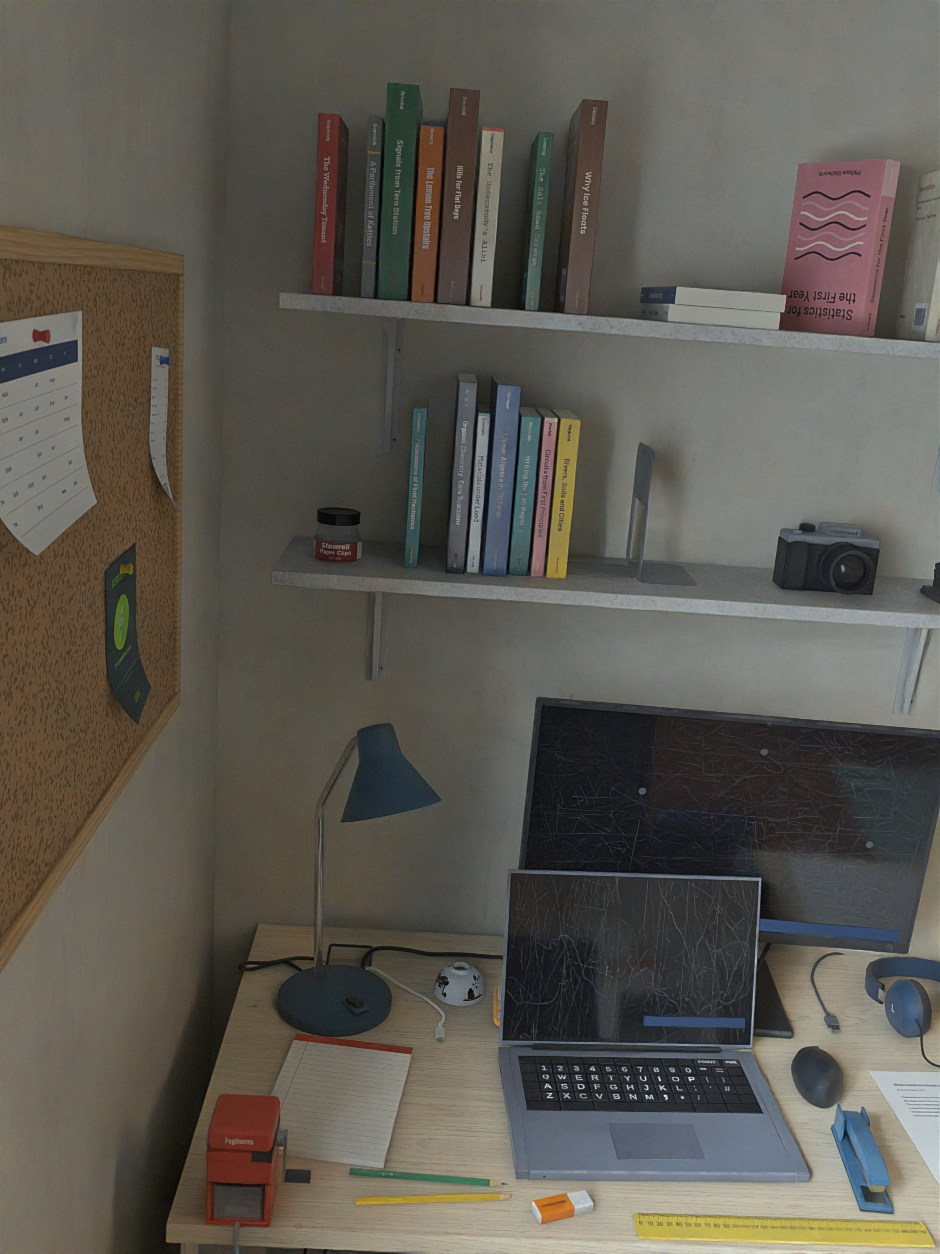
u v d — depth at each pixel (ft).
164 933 4.727
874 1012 5.473
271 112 4.927
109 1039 3.951
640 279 5.141
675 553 5.465
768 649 5.598
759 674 5.630
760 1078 4.853
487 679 5.602
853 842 5.199
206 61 4.455
